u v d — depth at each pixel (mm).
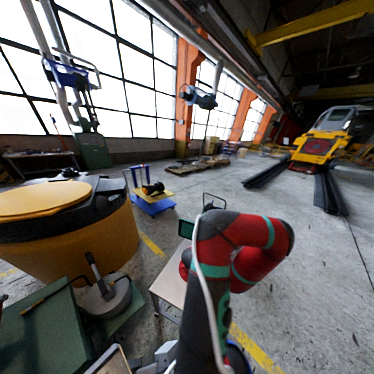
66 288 695
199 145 8327
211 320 211
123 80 4041
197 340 209
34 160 3556
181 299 640
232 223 291
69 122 3413
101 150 4096
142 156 5831
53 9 2695
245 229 284
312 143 5849
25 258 798
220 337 213
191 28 3517
